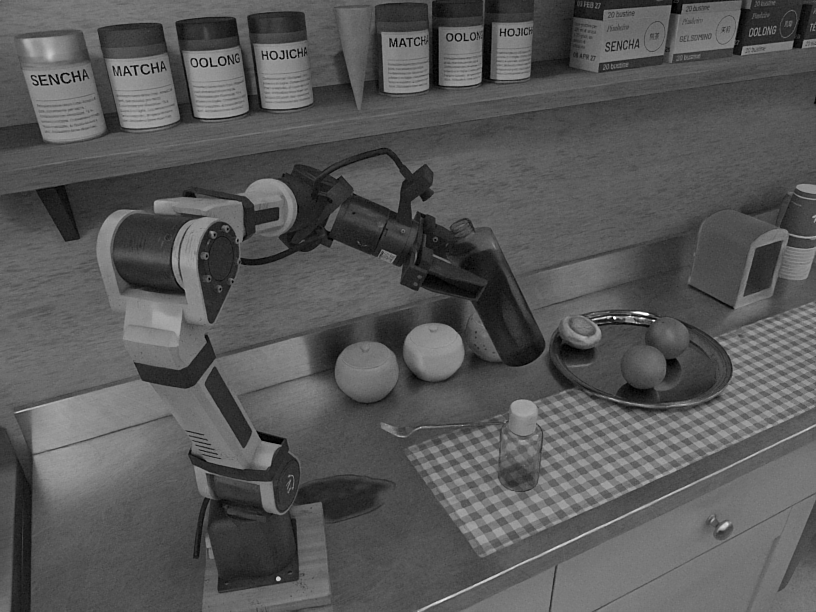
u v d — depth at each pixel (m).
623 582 0.924
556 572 0.826
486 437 0.952
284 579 0.723
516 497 0.849
